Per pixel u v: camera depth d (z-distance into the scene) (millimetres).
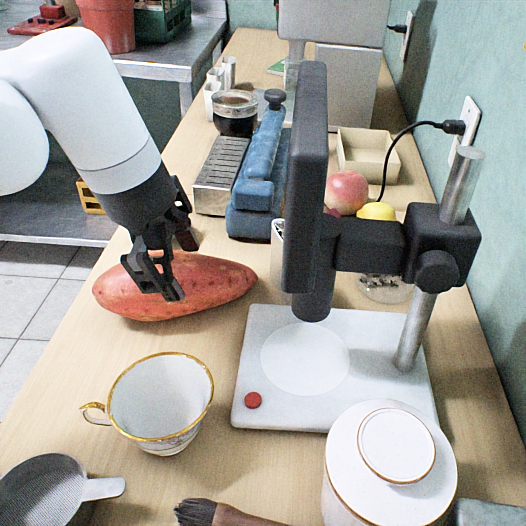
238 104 914
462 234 399
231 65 1189
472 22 774
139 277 478
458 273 391
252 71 1385
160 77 1301
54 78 358
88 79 371
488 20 705
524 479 470
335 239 414
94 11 1224
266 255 714
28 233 1699
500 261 601
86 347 551
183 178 871
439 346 600
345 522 371
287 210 302
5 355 1510
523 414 514
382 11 920
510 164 593
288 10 921
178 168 899
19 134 322
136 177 436
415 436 377
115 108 397
